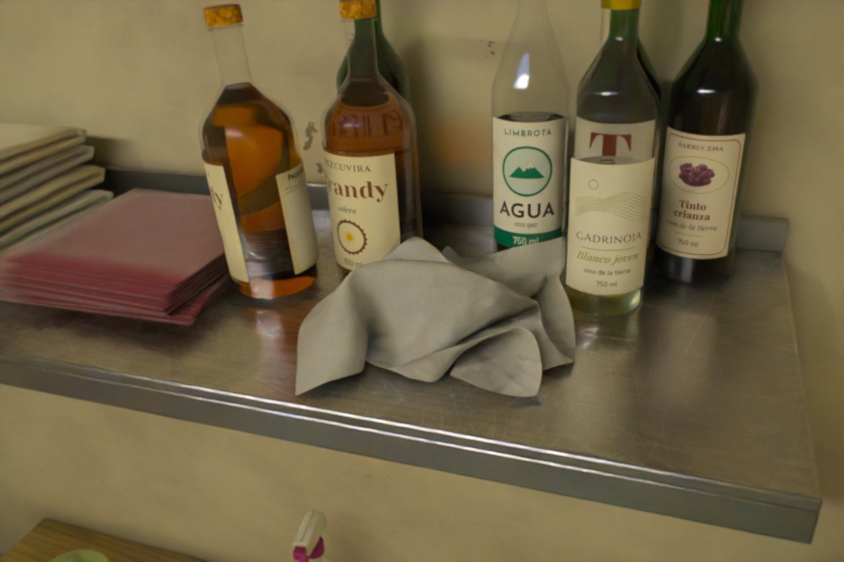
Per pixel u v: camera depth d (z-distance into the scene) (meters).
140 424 1.268
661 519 0.998
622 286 0.645
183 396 0.615
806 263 0.778
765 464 0.494
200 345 0.661
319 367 0.597
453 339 0.598
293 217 0.691
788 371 0.585
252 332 0.677
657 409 0.551
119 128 0.989
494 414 0.555
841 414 0.844
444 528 1.143
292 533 1.271
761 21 0.689
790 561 0.961
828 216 0.750
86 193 0.956
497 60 0.785
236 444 1.211
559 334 0.644
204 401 0.609
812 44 0.684
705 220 0.683
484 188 0.858
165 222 0.827
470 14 0.772
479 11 0.768
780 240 0.764
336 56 0.842
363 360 0.609
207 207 0.860
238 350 0.651
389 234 0.701
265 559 1.331
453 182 0.867
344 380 0.603
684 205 0.685
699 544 0.997
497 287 0.617
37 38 0.964
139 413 1.255
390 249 0.708
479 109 0.816
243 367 0.626
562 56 0.761
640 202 0.613
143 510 1.384
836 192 0.737
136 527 1.418
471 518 1.114
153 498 1.356
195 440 1.240
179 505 1.340
